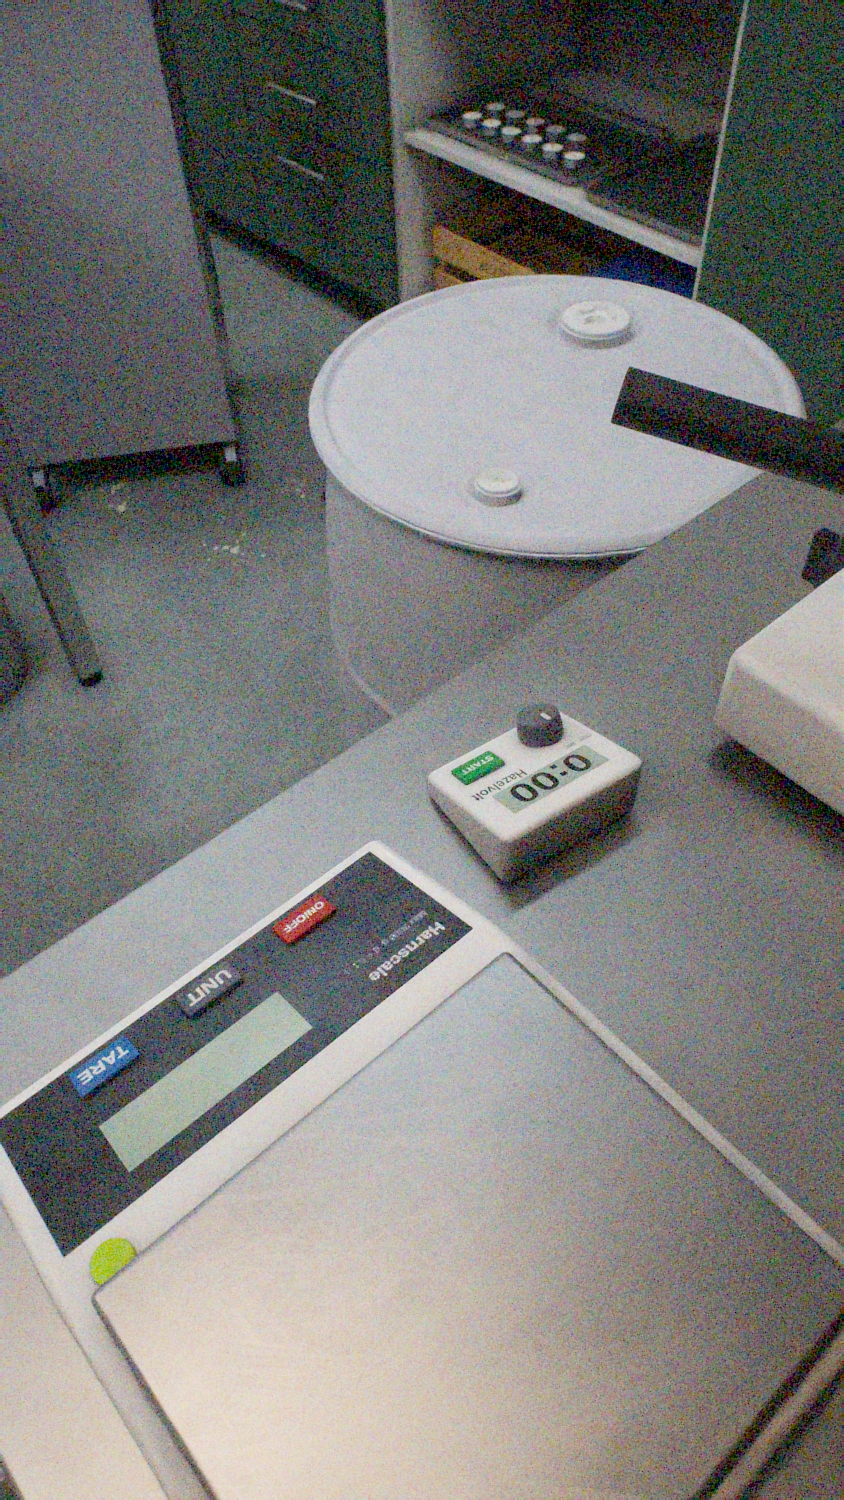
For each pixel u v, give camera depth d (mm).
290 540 2007
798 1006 407
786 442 378
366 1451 275
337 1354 289
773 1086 387
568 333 1063
